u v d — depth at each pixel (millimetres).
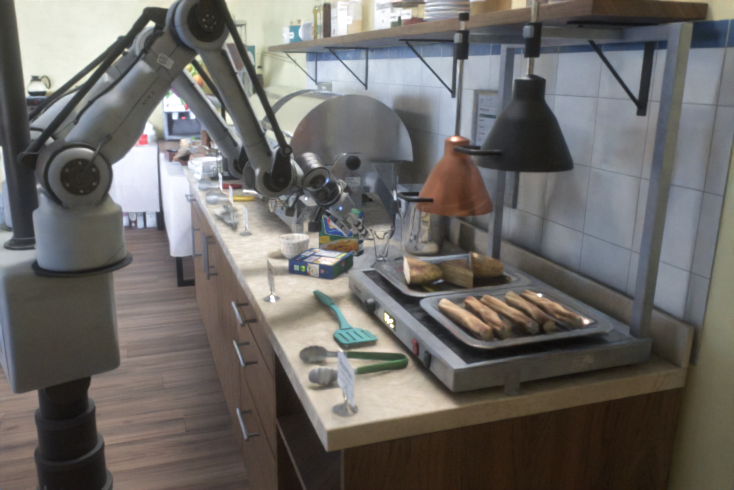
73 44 5698
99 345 1203
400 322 1225
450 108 1985
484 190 1348
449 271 1413
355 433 968
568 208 1474
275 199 2046
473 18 1362
